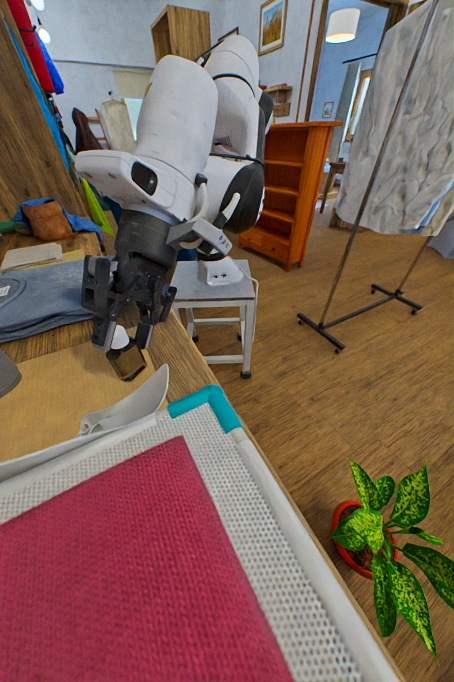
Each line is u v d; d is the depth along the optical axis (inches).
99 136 173.58
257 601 3.78
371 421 46.12
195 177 10.36
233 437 5.90
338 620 3.65
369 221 44.01
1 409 11.39
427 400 49.50
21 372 13.17
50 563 4.02
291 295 82.12
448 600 18.30
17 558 4.07
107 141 174.32
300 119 90.88
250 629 3.51
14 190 43.69
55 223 37.70
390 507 35.57
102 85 159.22
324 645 3.50
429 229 40.23
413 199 36.70
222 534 4.39
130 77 162.90
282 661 3.34
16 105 37.97
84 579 3.86
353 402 49.41
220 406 6.50
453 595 18.12
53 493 5.05
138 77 164.76
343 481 38.30
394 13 85.76
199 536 4.31
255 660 3.30
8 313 14.97
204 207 10.25
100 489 4.81
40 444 10.07
